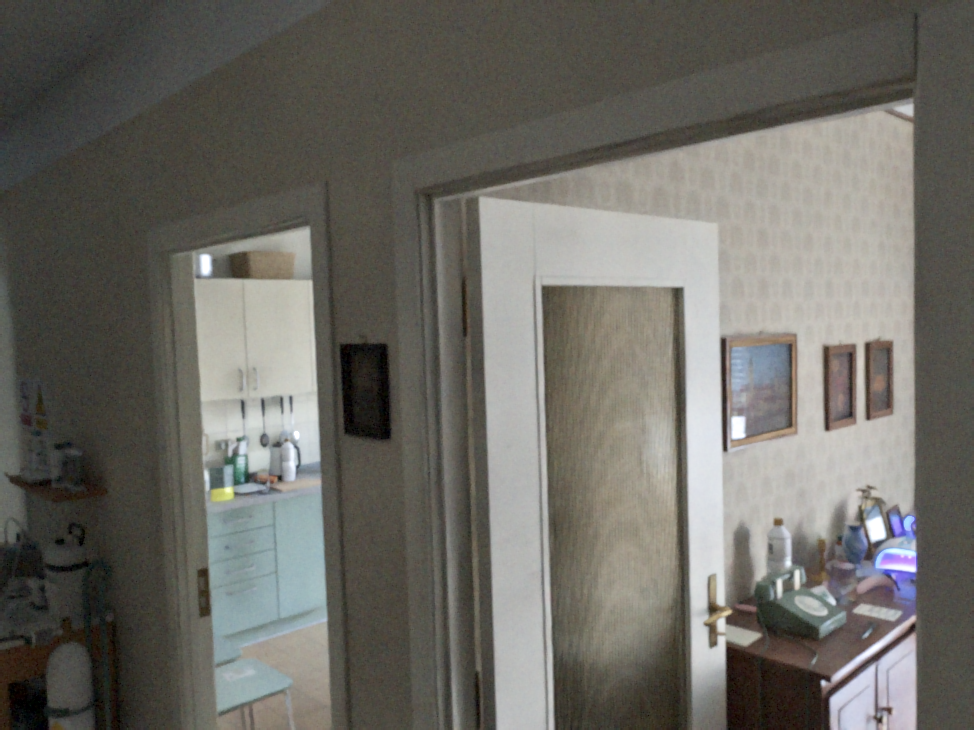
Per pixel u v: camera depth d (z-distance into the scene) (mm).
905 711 2579
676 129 1136
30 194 3531
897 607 2671
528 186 2040
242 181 2103
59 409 3409
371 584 1779
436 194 1579
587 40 1254
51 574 2961
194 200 2321
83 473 3224
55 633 2734
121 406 2861
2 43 2700
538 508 1747
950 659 916
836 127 3247
